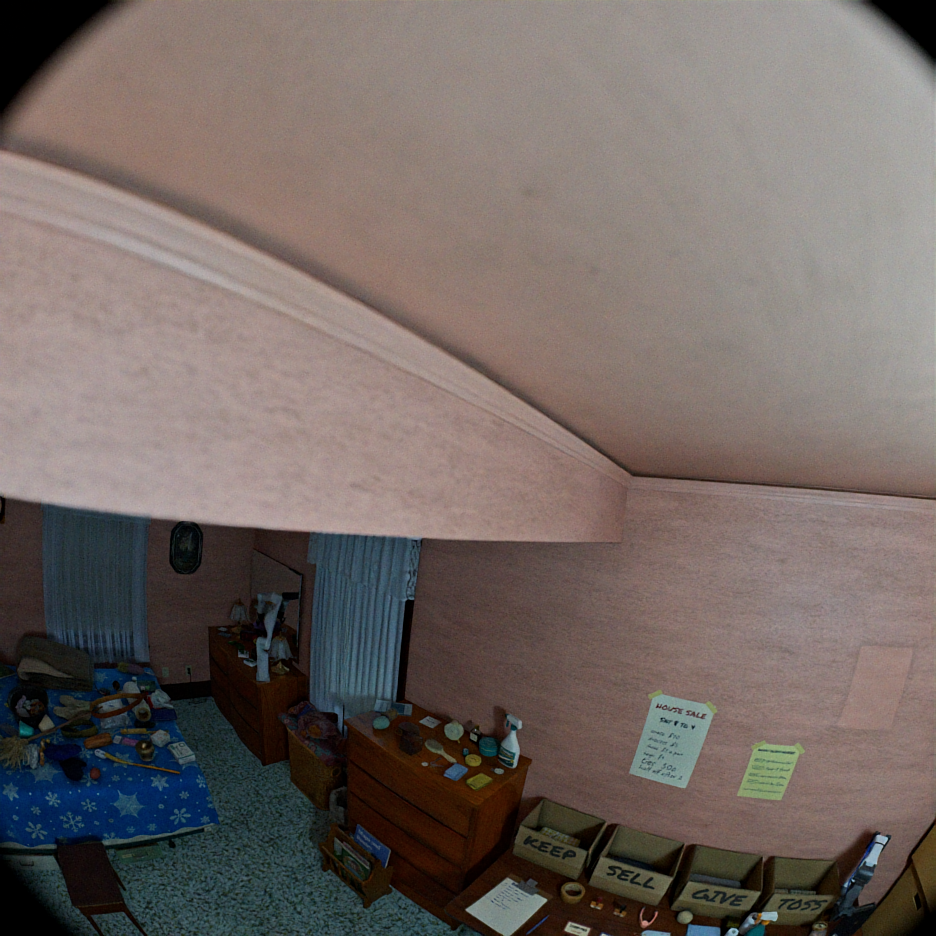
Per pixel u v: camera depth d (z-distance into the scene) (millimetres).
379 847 1497
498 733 1790
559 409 861
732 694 1240
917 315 211
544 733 1657
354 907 1238
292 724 2275
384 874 1389
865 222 157
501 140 201
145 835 968
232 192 239
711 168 183
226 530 3303
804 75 79
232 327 329
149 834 967
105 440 234
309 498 433
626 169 208
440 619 2091
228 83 123
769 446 825
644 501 1581
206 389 317
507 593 1885
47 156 93
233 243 288
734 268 282
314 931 977
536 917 909
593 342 508
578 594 1686
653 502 1559
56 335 176
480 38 119
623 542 1608
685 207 229
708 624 1354
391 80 150
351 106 169
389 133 197
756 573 1279
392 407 532
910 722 734
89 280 191
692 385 582
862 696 913
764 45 74
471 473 696
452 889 1248
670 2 72
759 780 1071
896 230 144
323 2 82
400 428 548
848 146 108
